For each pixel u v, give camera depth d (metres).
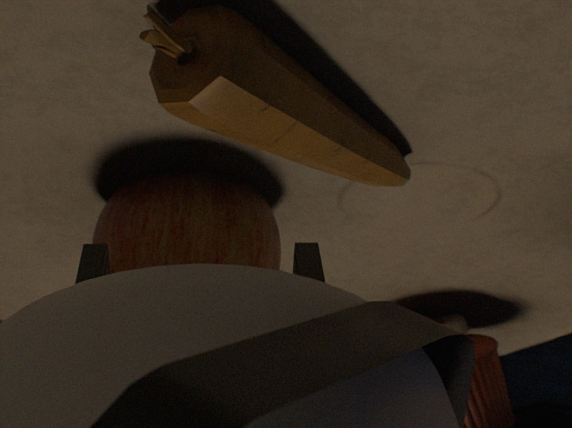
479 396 0.475
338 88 0.301
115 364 0.110
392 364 0.121
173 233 0.331
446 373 0.139
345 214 0.393
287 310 0.121
